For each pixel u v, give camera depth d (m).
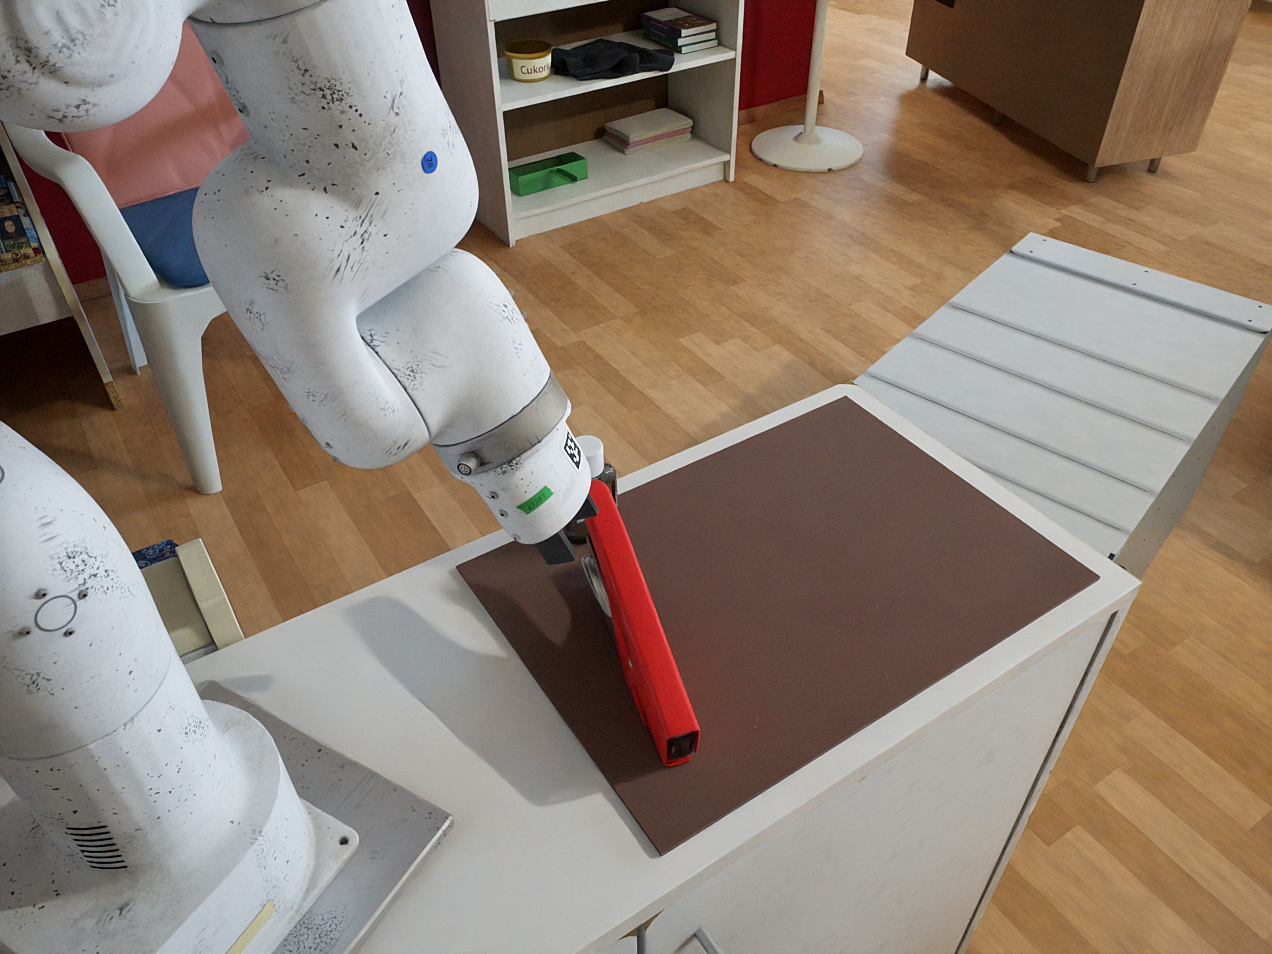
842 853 0.662
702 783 0.572
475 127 2.678
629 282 2.620
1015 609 0.672
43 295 1.939
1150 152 3.007
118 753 0.396
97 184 1.684
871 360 2.324
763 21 3.300
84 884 0.441
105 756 0.393
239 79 0.358
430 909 0.520
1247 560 1.808
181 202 2.019
